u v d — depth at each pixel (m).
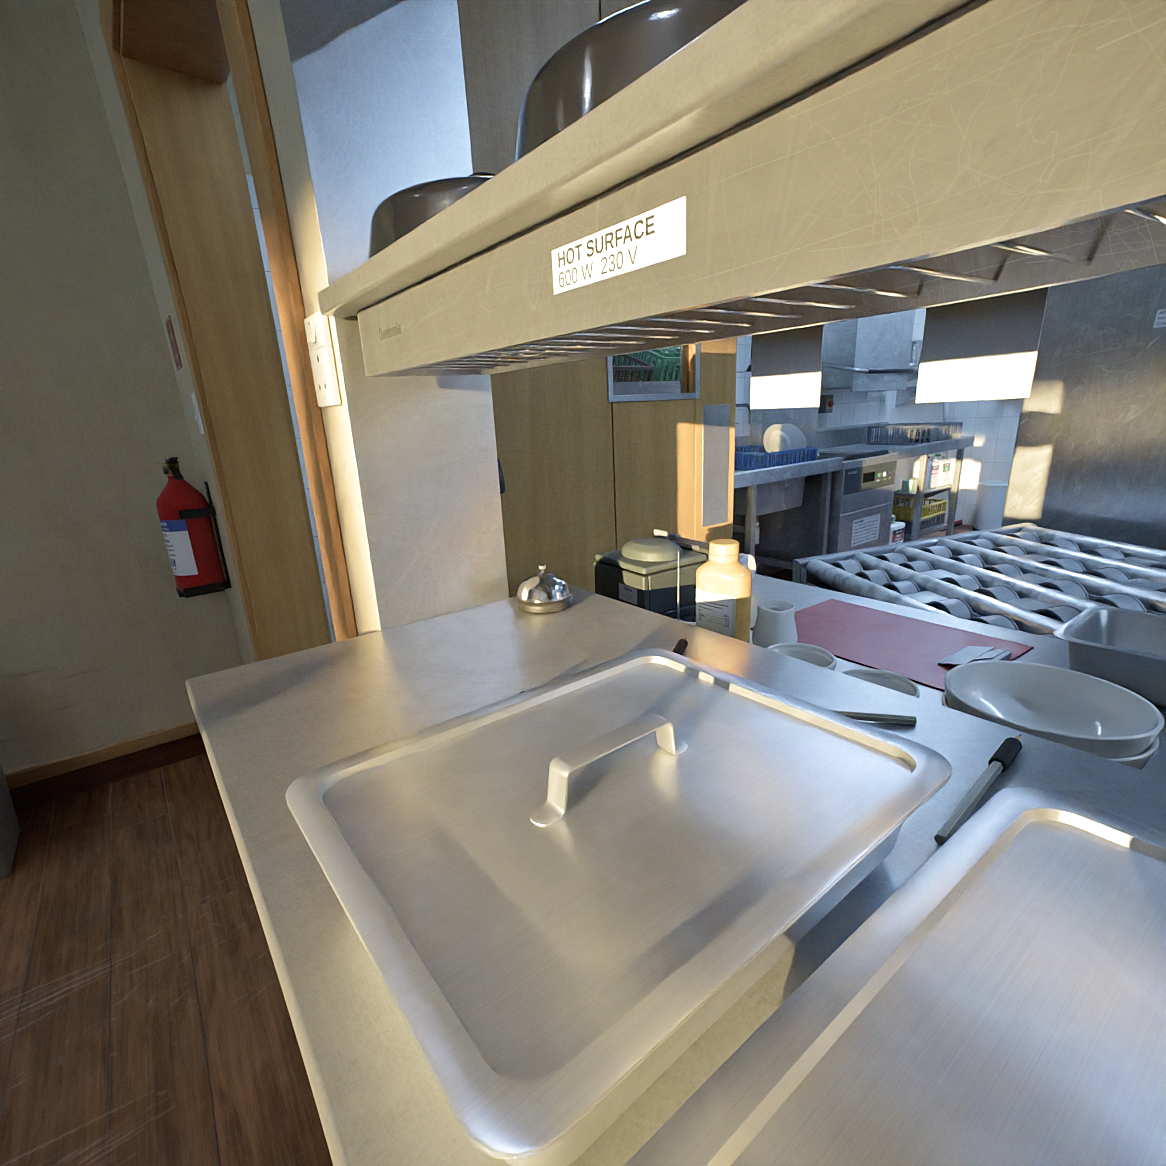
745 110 0.266
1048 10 0.193
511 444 1.189
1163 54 0.177
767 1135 0.187
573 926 0.265
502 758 0.398
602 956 0.250
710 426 1.513
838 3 0.211
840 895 0.331
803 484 3.656
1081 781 0.445
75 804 2.190
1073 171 0.195
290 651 1.975
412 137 0.738
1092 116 0.189
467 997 0.235
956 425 4.632
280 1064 1.266
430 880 0.296
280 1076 1.243
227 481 1.769
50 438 2.018
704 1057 0.270
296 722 0.592
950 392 0.459
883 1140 0.186
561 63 0.347
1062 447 2.148
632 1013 0.220
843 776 0.359
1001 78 0.204
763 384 0.585
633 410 1.356
